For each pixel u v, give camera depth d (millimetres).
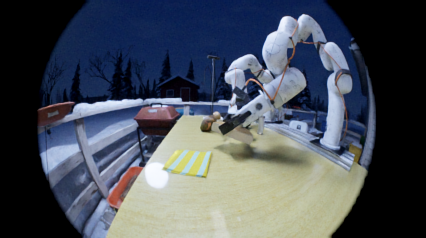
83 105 421
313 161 213
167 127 1175
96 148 579
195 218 113
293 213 85
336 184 74
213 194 166
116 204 544
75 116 327
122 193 682
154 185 172
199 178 211
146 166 230
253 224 93
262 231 76
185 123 725
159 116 1125
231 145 392
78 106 366
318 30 125
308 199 96
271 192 152
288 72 213
